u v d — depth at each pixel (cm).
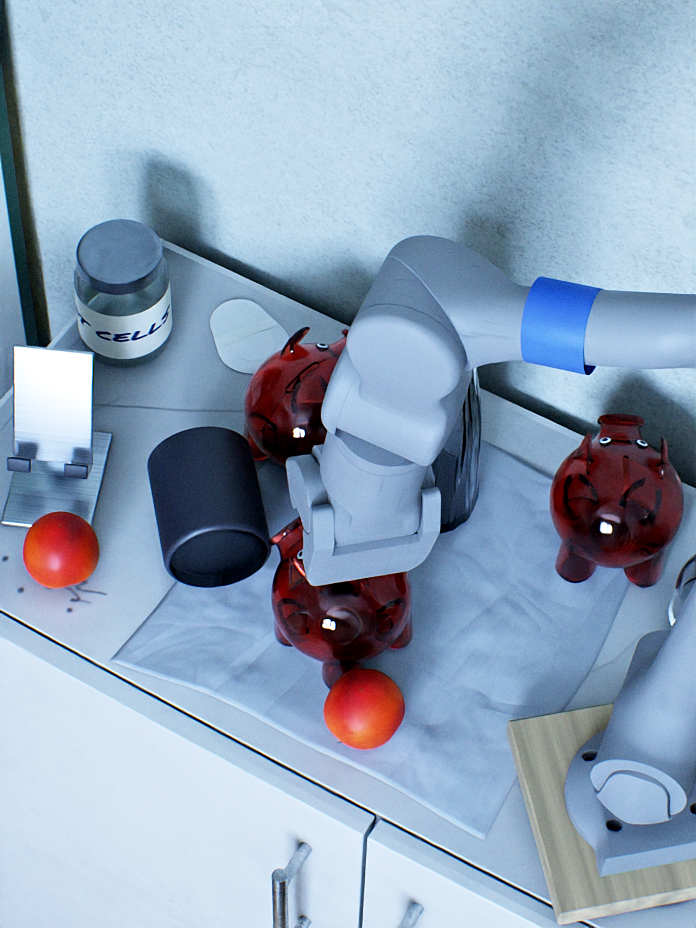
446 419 118.4
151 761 155.3
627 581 159.9
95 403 167.6
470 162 155.8
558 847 143.6
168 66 165.7
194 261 177.6
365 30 151.6
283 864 156.3
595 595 158.9
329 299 176.2
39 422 158.5
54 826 176.0
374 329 112.7
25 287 192.1
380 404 118.6
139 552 159.0
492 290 113.1
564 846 143.7
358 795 147.3
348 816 146.4
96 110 174.4
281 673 153.1
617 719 136.1
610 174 149.2
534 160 152.2
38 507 160.4
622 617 157.9
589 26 140.5
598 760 134.9
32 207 189.3
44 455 159.7
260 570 158.6
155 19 162.5
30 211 189.9
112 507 161.4
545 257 158.9
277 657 154.0
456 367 113.2
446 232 162.7
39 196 187.5
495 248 161.1
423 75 151.9
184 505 152.8
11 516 159.7
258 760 148.8
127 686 151.9
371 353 113.9
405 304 112.6
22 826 180.2
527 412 169.6
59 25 169.0
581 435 168.5
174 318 173.6
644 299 109.5
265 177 169.2
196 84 165.5
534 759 147.8
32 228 191.7
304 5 153.0
